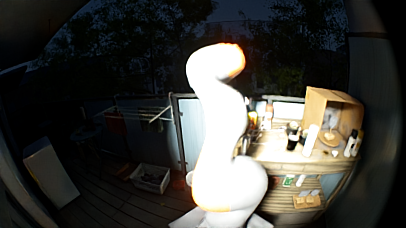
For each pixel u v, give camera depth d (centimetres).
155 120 147.4
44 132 295.4
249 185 31.6
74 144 259.8
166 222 123.3
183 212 133.0
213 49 45.0
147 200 152.7
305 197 84.4
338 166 50.3
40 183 110.1
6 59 157.0
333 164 52.6
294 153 69.9
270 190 109.5
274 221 95.4
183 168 178.4
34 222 68.6
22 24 97.2
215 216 43.6
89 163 227.7
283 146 79.1
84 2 142.9
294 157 66.9
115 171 205.9
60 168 135.0
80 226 111.2
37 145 124.3
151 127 152.7
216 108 41.0
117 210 138.8
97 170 209.2
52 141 300.0
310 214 80.5
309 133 61.1
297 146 74.7
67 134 297.3
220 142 37.6
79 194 155.8
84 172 204.4
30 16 94.9
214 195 33.4
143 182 158.4
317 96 64.4
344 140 58.0
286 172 72.4
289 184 103.2
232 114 38.5
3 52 120.4
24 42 154.7
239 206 31.9
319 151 62.4
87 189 168.9
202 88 45.5
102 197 156.9
